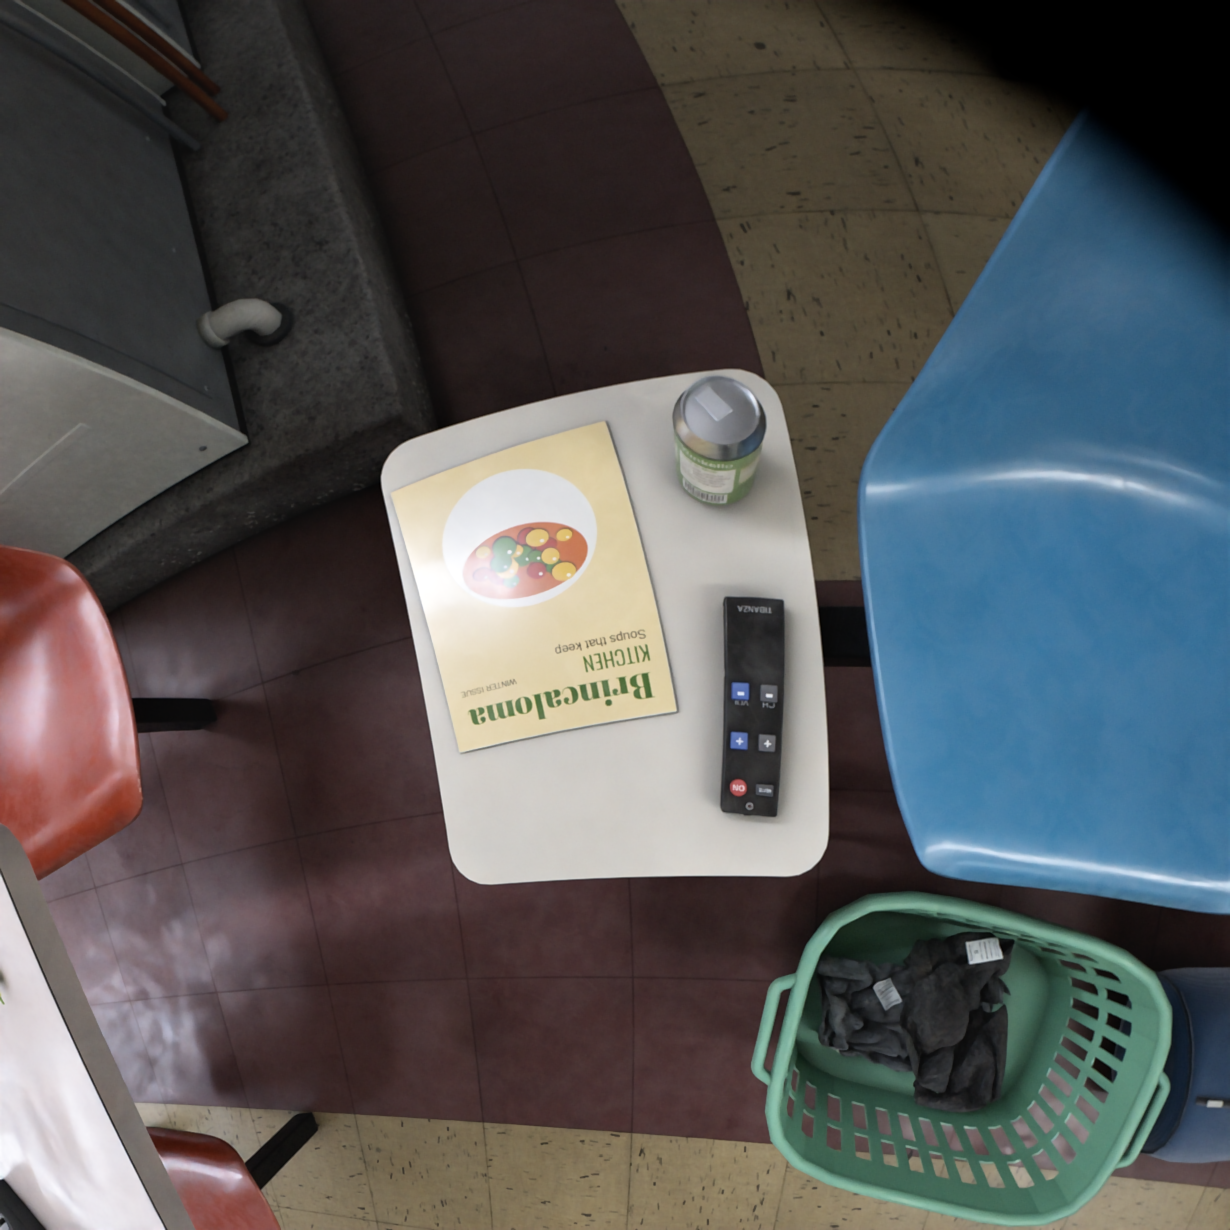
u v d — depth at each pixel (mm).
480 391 572
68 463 542
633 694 449
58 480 573
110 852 1368
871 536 275
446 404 602
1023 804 322
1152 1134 515
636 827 516
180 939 1413
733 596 365
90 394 418
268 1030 1437
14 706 763
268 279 433
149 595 977
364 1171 1529
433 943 1146
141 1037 1648
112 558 795
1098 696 245
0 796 848
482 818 578
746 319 355
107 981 1598
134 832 1308
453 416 612
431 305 498
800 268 266
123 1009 1625
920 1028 677
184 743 1136
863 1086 881
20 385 365
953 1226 900
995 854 356
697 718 438
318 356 500
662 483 333
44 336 316
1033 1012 670
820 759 404
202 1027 1527
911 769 360
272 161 289
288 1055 1449
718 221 261
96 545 785
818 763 407
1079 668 245
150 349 418
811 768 412
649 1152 1157
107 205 269
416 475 408
